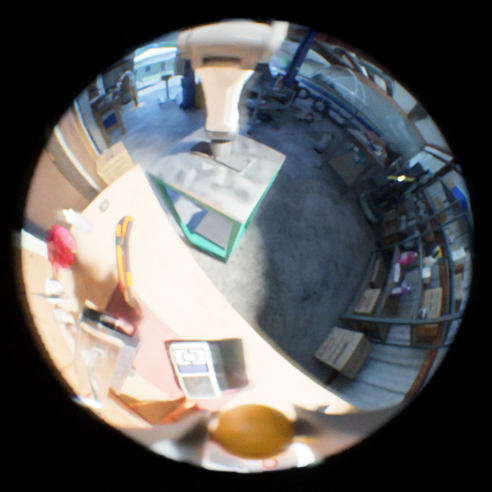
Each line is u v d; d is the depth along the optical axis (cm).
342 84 264.4
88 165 52.9
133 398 8.5
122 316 15.1
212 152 33.2
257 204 74.2
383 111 218.0
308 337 108.4
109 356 7.2
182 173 32.8
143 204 21.2
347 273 137.4
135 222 20.1
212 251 98.3
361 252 152.7
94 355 5.1
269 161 40.5
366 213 170.6
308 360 101.2
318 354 98.8
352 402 42.5
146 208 21.2
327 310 119.8
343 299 127.3
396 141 288.4
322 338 110.5
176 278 19.5
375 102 211.6
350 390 60.0
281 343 102.6
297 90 232.7
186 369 14.0
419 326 34.4
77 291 12.4
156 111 159.8
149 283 18.2
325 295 123.7
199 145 35.7
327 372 99.0
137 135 132.2
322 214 151.0
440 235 61.1
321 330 112.7
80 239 15.4
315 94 275.9
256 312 106.8
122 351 10.3
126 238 17.9
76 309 11.0
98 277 15.5
